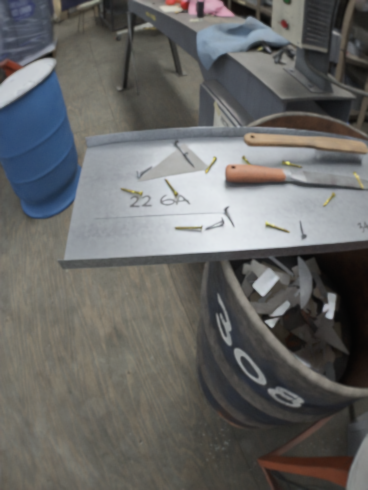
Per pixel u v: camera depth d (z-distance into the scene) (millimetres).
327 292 868
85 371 1128
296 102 884
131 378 1120
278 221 418
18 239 1489
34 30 2526
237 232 408
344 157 505
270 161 487
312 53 630
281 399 443
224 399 762
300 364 309
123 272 1382
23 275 1367
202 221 418
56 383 1088
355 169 488
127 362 1156
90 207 434
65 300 1301
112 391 1088
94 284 1348
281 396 432
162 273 1379
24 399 1022
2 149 1146
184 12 1117
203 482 871
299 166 478
